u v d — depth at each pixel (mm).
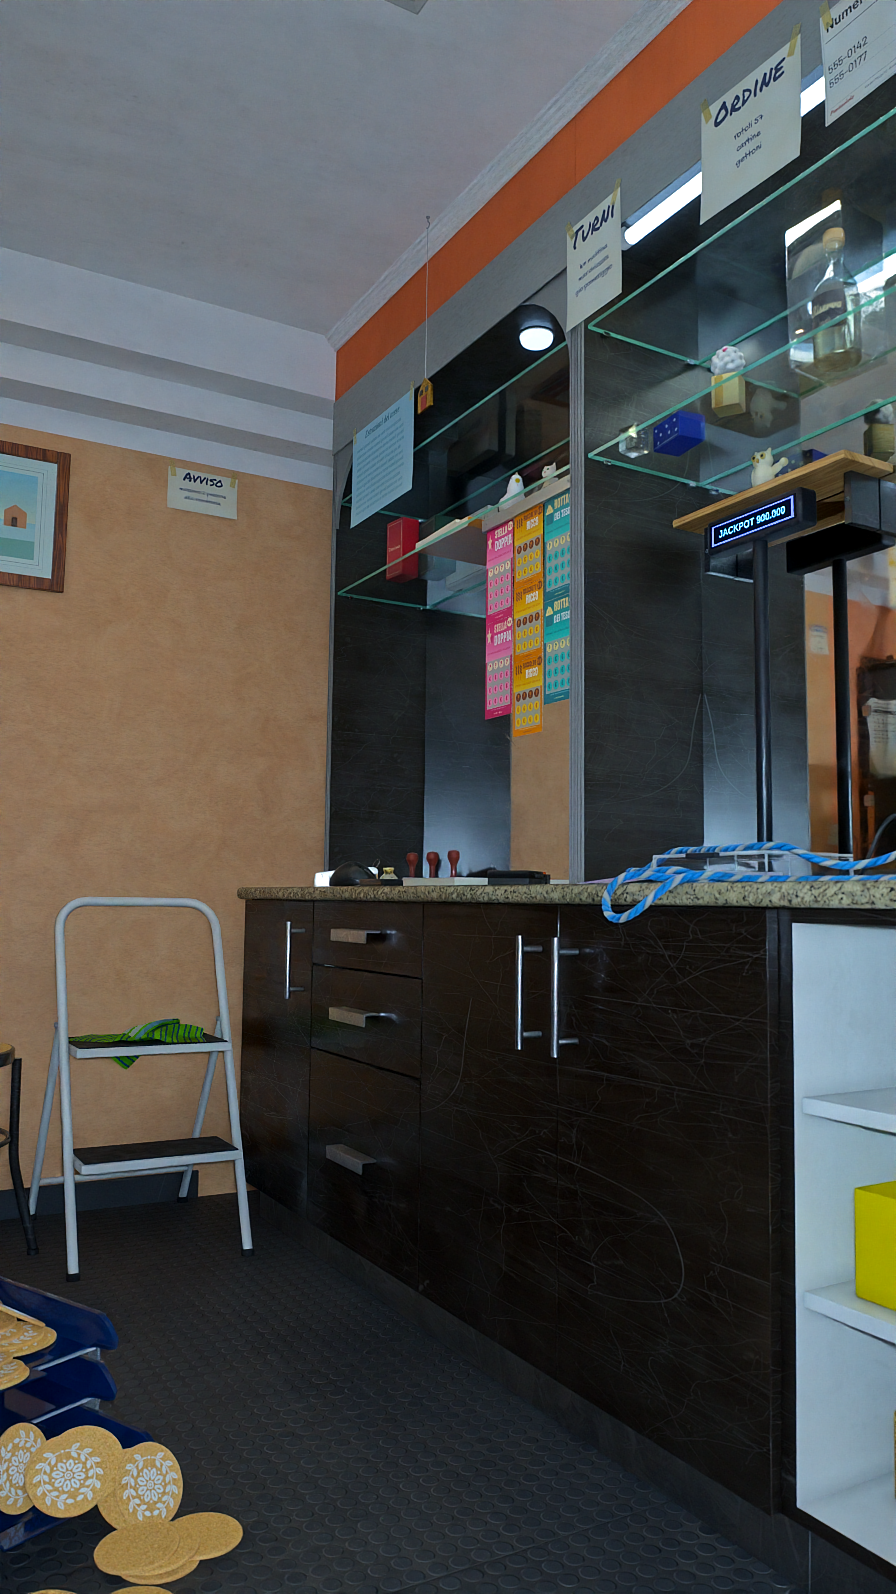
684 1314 1390
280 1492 1484
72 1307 1583
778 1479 1258
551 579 2188
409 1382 1837
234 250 2679
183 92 2143
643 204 1935
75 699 2912
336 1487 1499
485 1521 1420
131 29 1982
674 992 1443
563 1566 1323
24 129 2249
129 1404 1737
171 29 1982
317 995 2421
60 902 2855
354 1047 2249
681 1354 1390
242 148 2307
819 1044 1312
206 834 3060
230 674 3129
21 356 2790
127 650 2990
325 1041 2372
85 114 2205
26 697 2851
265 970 2696
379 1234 2109
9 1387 1385
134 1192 2883
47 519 2901
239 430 3075
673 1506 1460
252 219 2554
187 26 1975
